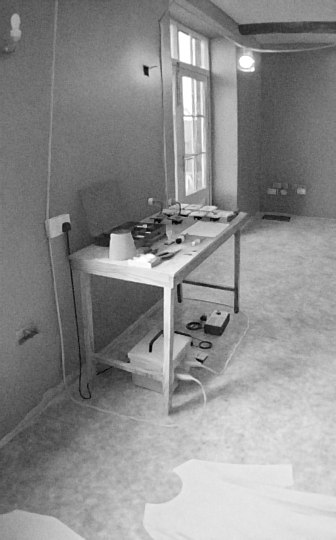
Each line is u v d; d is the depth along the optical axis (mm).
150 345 1999
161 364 1922
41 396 1871
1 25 1268
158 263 1686
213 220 2353
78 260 1798
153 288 2890
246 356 2324
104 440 1699
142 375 1870
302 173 5357
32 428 1762
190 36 3691
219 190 4707
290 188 5527
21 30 1368
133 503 1357
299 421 1748
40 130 1612
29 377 1775
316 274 3511
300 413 1802
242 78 4272
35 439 1690
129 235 1739
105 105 2010
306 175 5339
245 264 3827
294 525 1195
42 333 1832
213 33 3807
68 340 2032
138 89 2282
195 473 1491
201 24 3427
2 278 1552
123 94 2146
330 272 3543
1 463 1527
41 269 1771
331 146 5007
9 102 1416
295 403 1878
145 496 1391
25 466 1523
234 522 1242
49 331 1880
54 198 1779
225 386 2060
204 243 1936
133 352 2014
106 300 2327
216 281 3450
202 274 3619
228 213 2543
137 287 2661
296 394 1946
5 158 1462
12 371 1664
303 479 1409
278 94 5086
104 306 2316
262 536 1169
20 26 1356
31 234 1677
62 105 1706
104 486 1439
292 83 4929
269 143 5428
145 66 2333
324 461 1486
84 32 1724
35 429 1756
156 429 1767
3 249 1536
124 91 2149
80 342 2136
